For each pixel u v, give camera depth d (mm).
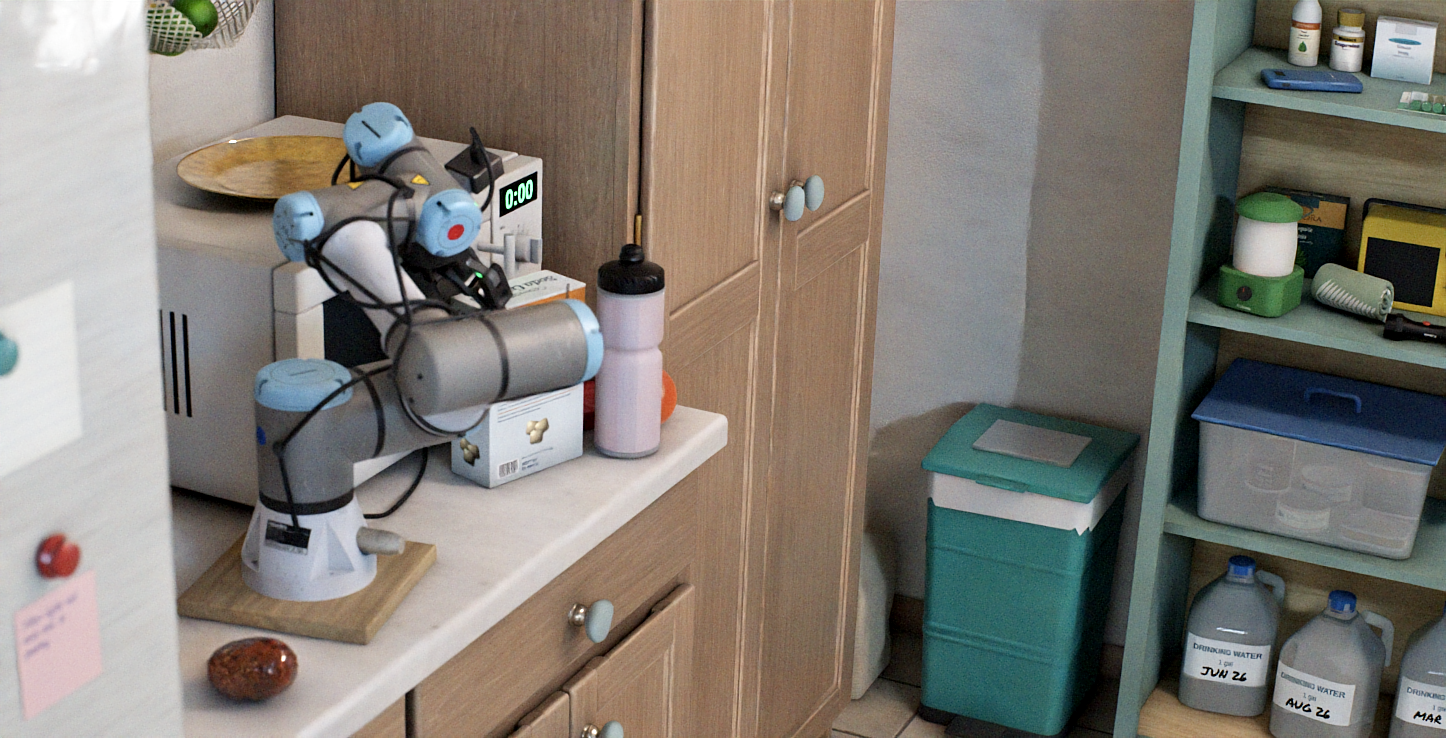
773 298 3061
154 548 1491
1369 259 3440
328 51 2785
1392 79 3371
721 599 3115
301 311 2251
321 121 2747
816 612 3464
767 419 3121
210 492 2368
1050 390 3894
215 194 2460
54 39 1311
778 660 3356
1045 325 3862
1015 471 3625
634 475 2493
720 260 2903
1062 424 3808
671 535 2629
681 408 2677
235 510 2371
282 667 1979
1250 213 3359
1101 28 3661
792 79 2982
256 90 2807
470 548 2310
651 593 2610
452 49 2707
